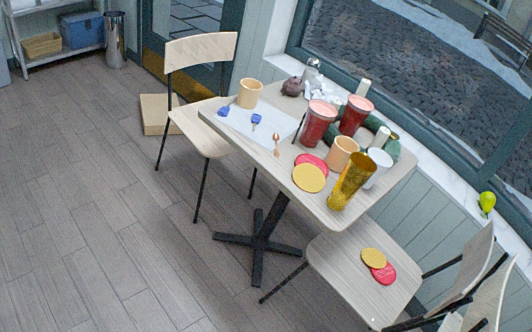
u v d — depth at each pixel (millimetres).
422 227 1088
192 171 1904
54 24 2754
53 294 1416
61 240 1605
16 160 2004
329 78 1429
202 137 1396
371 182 788
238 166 1928
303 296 1372
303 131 913
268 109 1061
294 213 1685
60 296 1410
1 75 2547
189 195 1782
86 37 2692
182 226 1648
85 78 2659
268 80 1590
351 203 784
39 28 2710
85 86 2569
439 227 1011
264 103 1086
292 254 1495
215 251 1547
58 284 1449
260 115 1015
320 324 1279
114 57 2674
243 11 1509
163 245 1577
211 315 1339
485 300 556
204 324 1314
